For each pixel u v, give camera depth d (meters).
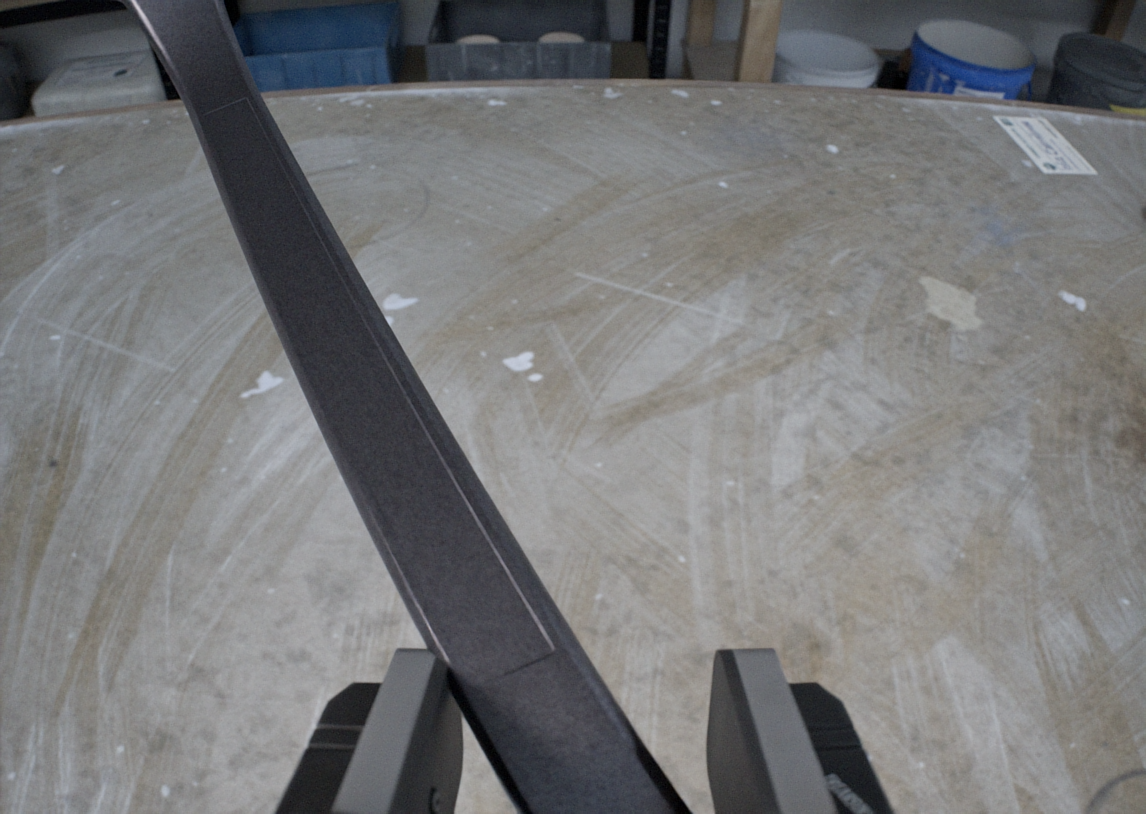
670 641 0.359
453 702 0.108
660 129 0.613
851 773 0.086
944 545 0.388
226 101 0.184
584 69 1.960
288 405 0.442
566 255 0.518
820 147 0.602
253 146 0.172
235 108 0.182
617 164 0.582
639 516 0.400
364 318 0.139
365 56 1.909
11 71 1.963
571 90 0.650
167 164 0.592
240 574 0.378
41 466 0.415
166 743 0.324
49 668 0.343
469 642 0.106
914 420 0.437
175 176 0.581
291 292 0.145
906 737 0.328
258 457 0.420
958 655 0.352
